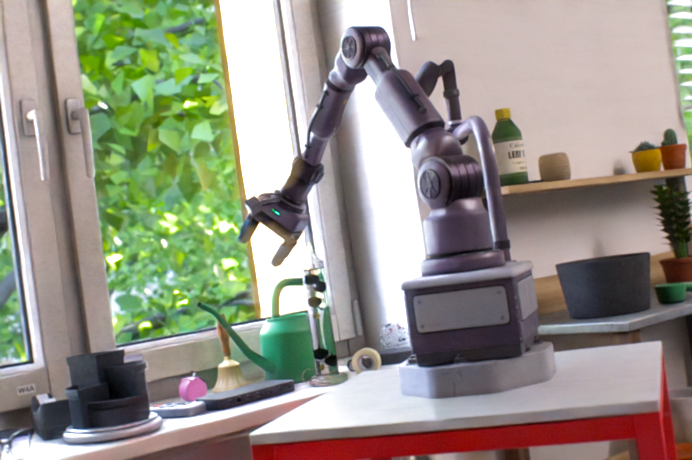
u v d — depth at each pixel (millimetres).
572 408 1253
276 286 2100
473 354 1466
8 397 1849
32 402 1844
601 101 2803
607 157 2789
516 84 2568
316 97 2420
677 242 2603
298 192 1895
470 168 1548
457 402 1409
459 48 2443
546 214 2584
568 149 2677
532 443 1270
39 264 1921
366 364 2098
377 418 1371
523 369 1462
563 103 2687
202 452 1852
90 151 1958
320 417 1444
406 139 1603
